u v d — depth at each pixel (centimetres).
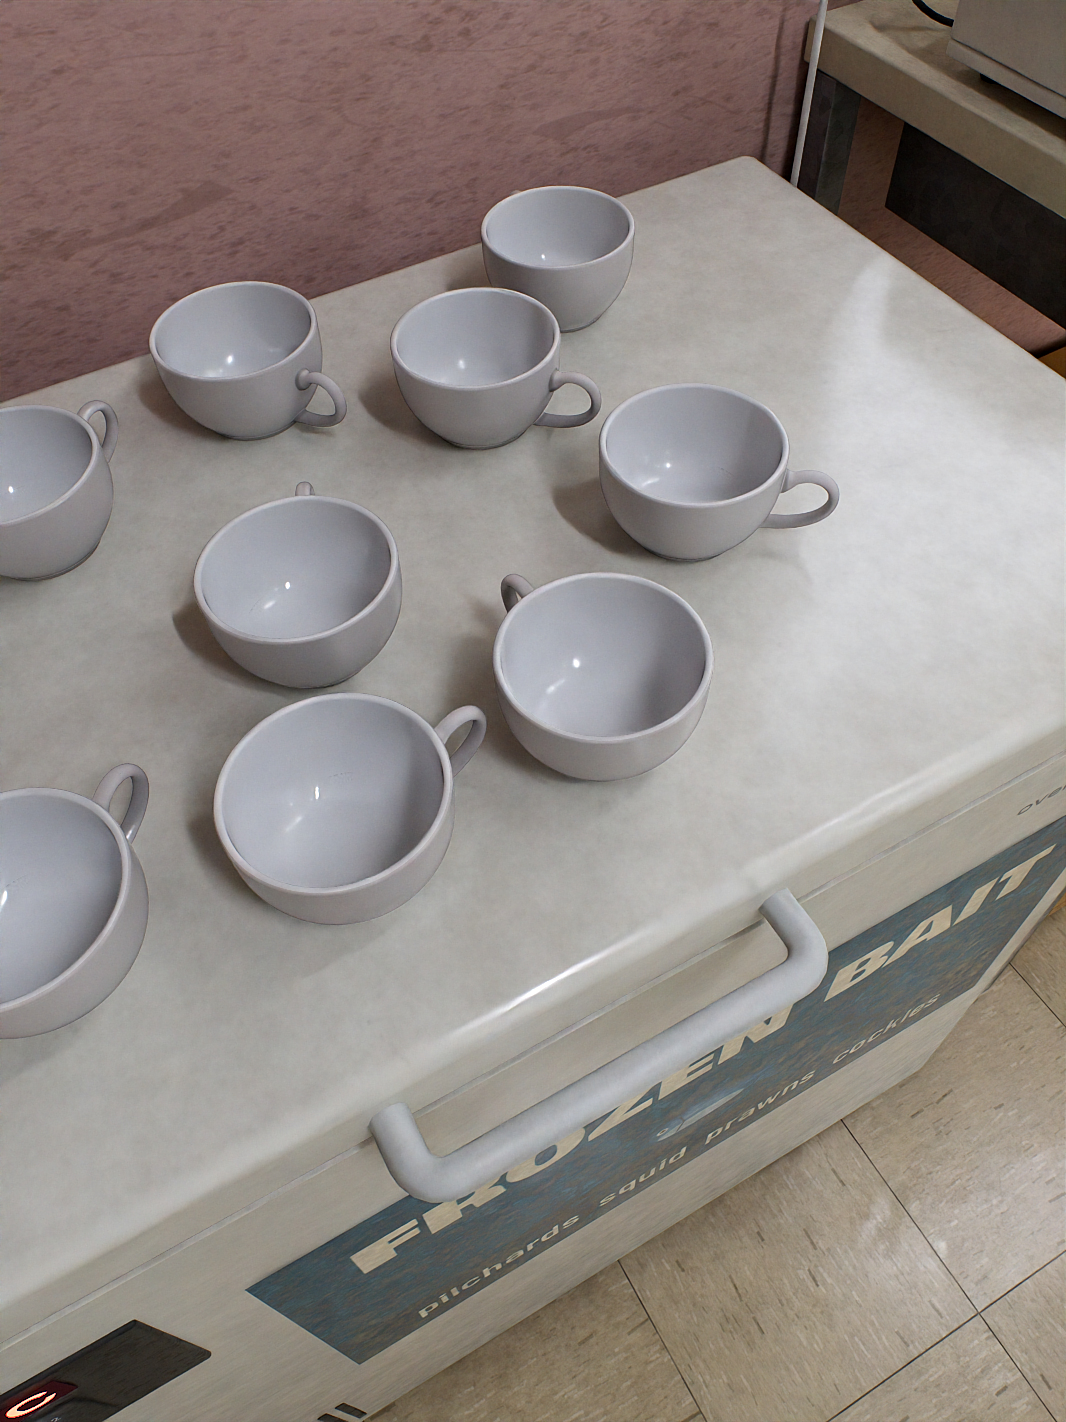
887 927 67.0
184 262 78.5
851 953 67.2
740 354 70.7
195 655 57.2
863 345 70.8
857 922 62.8
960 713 53.2
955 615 56.9
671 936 47.6
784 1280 114.5
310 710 47.9
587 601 52.7
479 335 68.1
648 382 69.3
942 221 95.5
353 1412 98.3
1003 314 132.7
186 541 62.3
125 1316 48.7
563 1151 67.0
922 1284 113.8
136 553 61.9
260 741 47.3
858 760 51.8
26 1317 41.9
